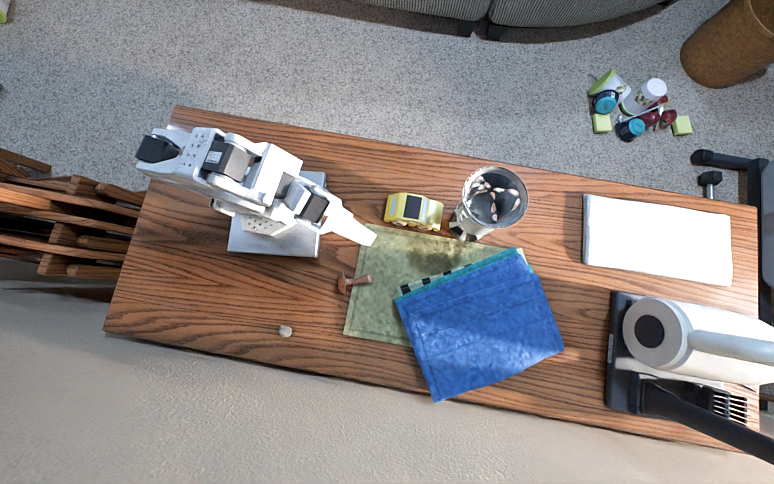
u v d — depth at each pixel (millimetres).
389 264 503
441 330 464
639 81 1456
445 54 1469
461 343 461
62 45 1457
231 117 546
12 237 536
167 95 1421
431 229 517
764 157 1401
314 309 494
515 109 1427
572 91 1445
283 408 375
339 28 1486
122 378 376
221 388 399
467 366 457
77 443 249
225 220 516
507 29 1495
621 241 507
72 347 443
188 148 269
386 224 518
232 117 546
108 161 1367
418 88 1439
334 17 1496
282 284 500
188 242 510
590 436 468
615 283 506
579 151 1397
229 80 1436
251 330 488
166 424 297
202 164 263
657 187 1373
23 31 1467
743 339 333
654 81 1300
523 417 496
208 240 511
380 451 319
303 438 317
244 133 542
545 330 469
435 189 529
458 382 452
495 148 1395
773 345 319
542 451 388
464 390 446
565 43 1485
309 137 542
